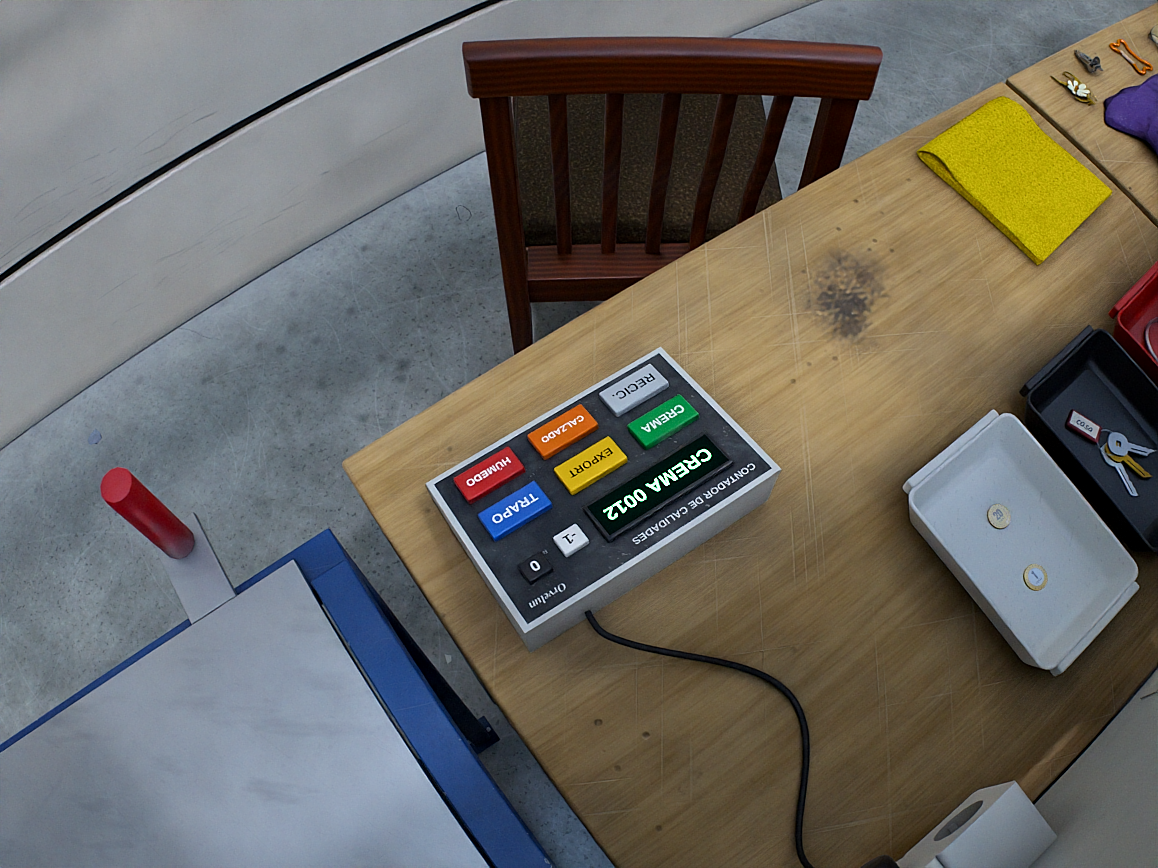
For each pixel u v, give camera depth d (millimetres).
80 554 1622
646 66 965
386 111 1756
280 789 551
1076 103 953
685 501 671
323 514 1666
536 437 717
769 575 709
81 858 520
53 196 1369
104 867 519
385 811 548
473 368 1798
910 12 2311
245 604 605
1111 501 691
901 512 731
